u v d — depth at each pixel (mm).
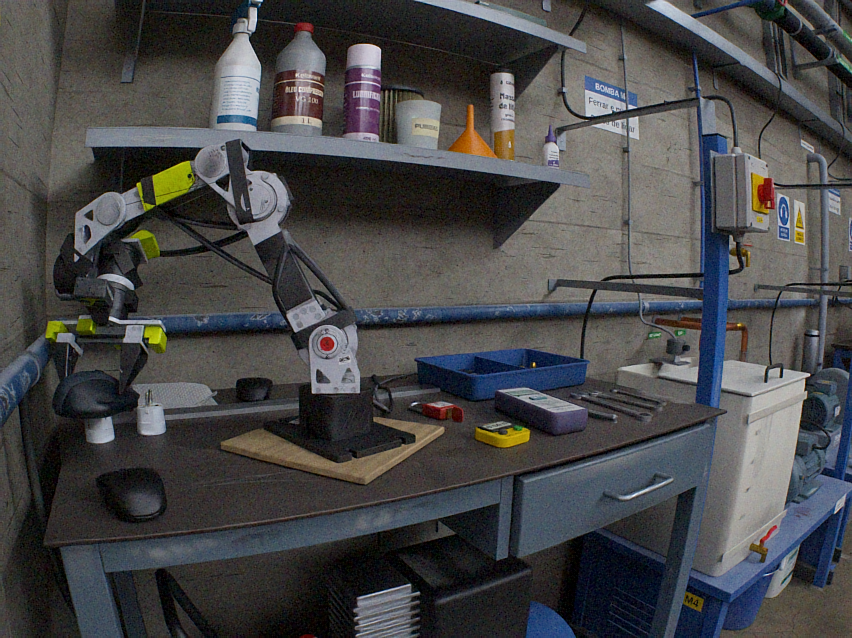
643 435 788
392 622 842
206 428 779
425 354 1285
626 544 1372
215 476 600
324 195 1124
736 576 1137
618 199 1573
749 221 910
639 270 1648
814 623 1431
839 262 2706
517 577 913
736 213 933
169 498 526
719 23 1856
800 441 1540
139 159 922
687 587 1207
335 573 881
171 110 940
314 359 691
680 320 1779
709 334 1030
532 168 1064
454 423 858
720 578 1141
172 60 924
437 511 622
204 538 486
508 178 1246
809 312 2459
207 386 978
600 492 746
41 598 541
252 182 654
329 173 1124
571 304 1446
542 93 1392
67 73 819
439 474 644
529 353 1290
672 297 1753
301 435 709
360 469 622
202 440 723
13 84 508
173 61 926
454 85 1254
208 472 610
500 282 1375
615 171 1558
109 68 861
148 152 868
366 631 813
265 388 950
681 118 1721
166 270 976
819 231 2483
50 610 573
